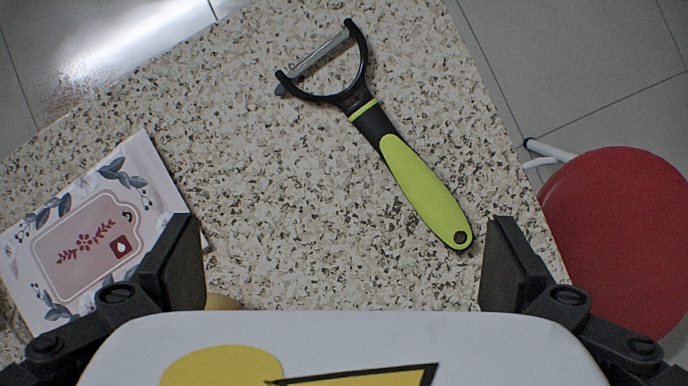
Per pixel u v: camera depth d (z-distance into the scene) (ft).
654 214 2.532
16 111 3.470
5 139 3.499
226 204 1.381
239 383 0.302
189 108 1.325
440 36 1.354
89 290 1.339
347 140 1.382
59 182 1.319
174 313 0.377
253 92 1.335
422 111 1.387
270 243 1.412
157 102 1.312
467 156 1.420
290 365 0.321
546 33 3.777
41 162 1.302
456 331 0.368
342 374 0.313
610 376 0.450
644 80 3.911
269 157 1.370
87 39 3.442
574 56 3.828
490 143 1.419
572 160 2.513
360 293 1.459
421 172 1.362
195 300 0.555
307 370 0.317
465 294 1.488
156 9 3.465
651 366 0.422
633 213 2.520
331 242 1.427
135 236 1.330
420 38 1.350
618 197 2.499
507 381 0.320
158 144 1.333
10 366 0.382
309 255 1.427
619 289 2.583
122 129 1.314
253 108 1.343
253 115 1.346
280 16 1.304
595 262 2.545
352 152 1.389
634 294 2.597
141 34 3.489
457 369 0.326
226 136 1.349
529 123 3.893
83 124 1.298
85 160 1.317
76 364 0.418
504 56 3.783
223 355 0.327
